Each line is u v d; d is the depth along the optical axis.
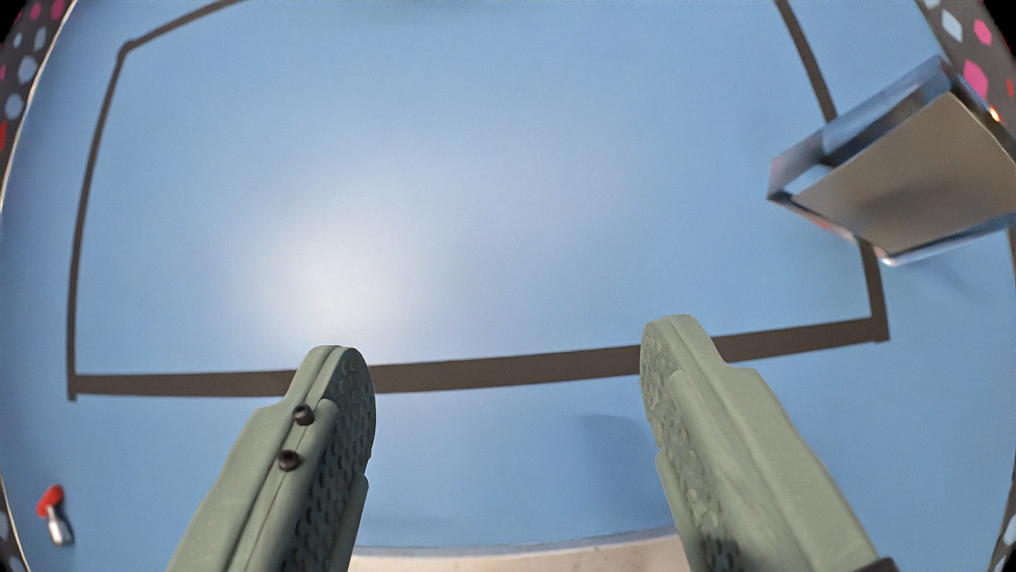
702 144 0.285
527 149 0.290
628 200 0.282
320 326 0.281
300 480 0.064
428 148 0.293
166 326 0.287
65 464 0.276
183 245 0.294
